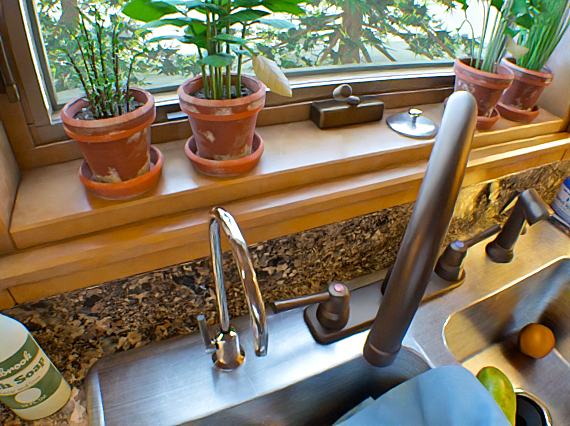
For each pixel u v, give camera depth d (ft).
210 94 1.349
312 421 1.686
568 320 2.099
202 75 1.280
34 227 1.118
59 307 1.265
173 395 1.303
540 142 1.990
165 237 1.249
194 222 1.297
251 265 0.738
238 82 1.291
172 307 1.517
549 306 2.193
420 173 1.635
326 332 1.514
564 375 2.060
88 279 1.260
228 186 1.358
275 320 1.597
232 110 1.193
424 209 0.685
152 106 1.160
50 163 1.387
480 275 1.852
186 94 1.204
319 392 1.518
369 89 1.780
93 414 1.206
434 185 0.684
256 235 1.481
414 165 1.679
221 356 1.368
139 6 1.119
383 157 1.606
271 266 1.620
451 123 0.731
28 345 1.015
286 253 1.609
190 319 1.582
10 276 1.065
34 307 1.215
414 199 1.784
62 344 1.380
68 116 1.126
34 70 1.130
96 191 1.200
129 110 1.216
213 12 1.096
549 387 2.002
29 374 1.037
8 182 1.184
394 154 1.624
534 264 1.927
